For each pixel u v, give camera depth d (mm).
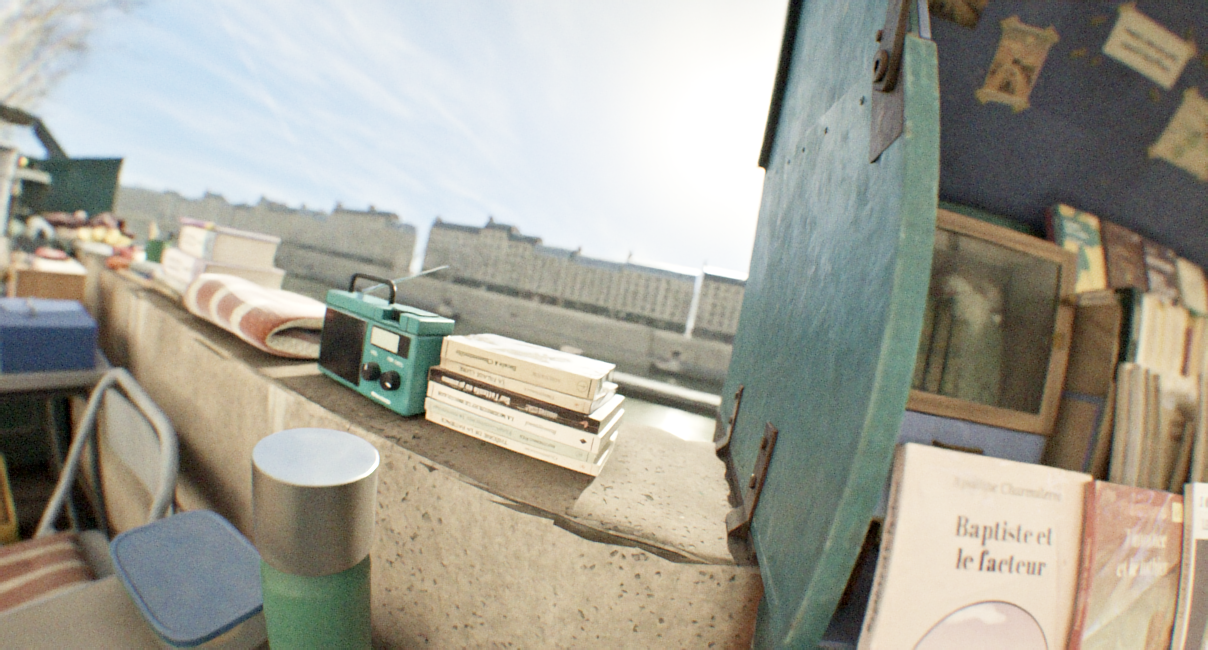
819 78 375
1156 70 294
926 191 153
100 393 415
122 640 171
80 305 495
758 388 437
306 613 169
